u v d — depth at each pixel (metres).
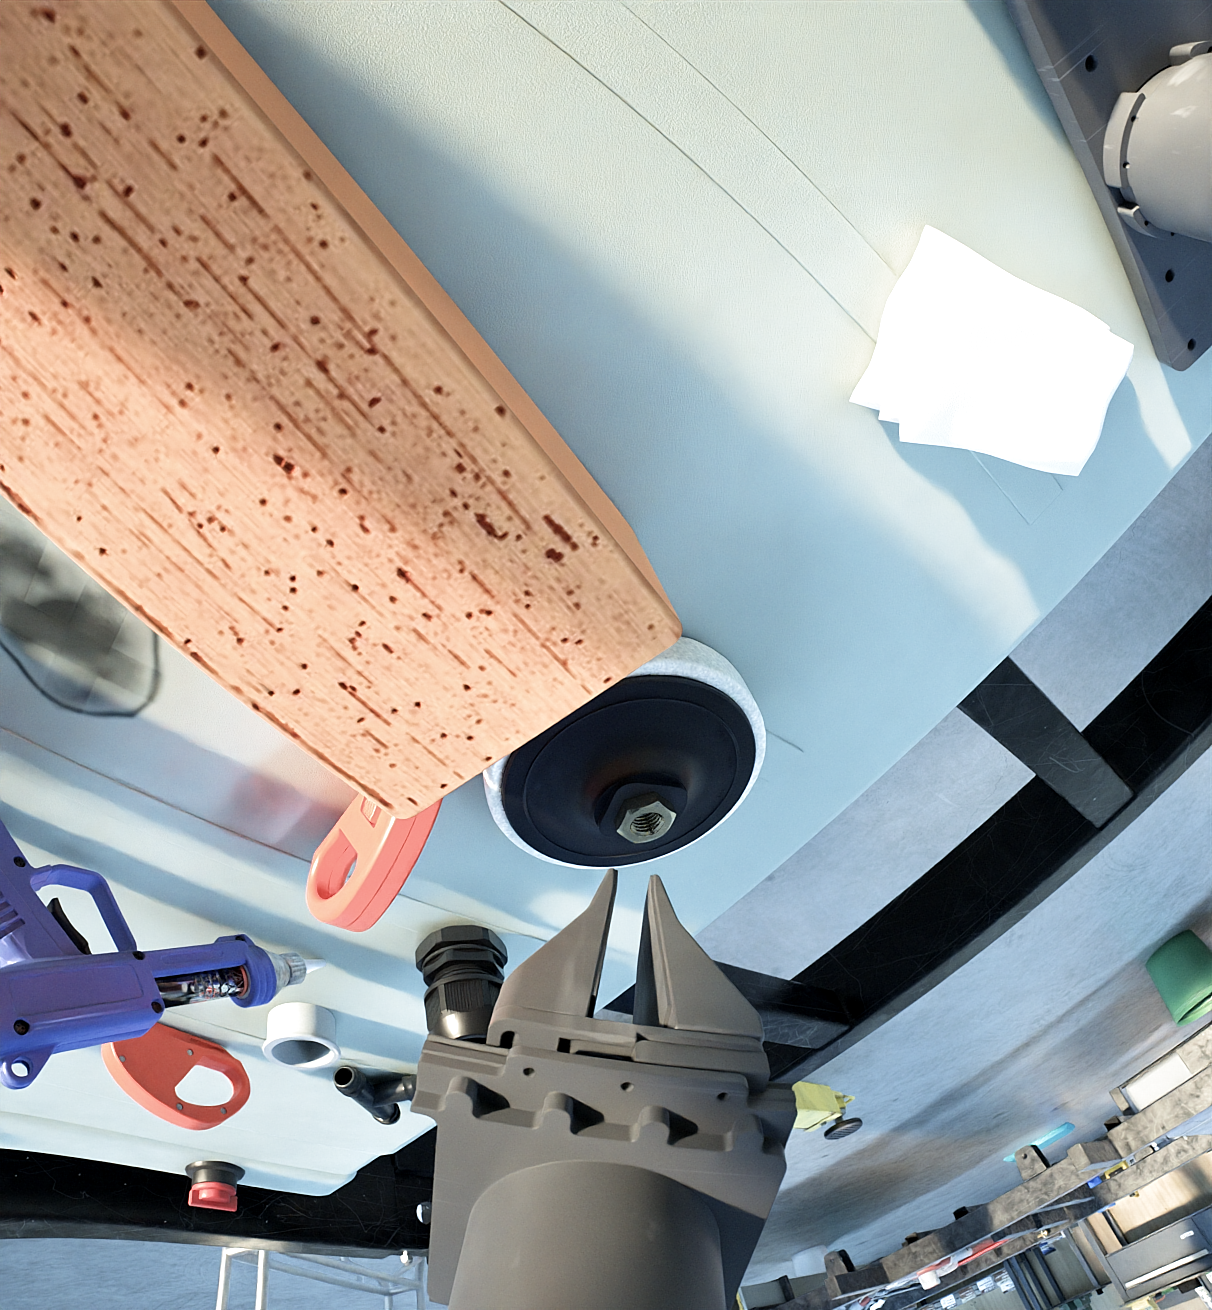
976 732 1.363
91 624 0.278
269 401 0.190
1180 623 1.357
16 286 0.156
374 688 0.245
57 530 0.192
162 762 0.322
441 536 0.222
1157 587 1.278
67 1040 0.269
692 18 0.210
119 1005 0.290
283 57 0.193
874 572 0.350
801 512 0.324
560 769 0.335
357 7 0.189
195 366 0.180
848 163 0.247
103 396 0.177
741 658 0.360
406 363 0.193
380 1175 0.766
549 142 0.226
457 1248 0.156
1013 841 0.763
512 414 0.207
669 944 0.204
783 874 1.459
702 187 0.244
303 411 0.194
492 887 0.412
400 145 0.217
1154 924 2.262
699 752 0.347
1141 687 0.721
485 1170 0.151
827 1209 3.454
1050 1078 3.062
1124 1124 2.140
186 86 0.143
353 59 0.198
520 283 0.250
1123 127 0.231
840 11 0.215
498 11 0.199
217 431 0.190
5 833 0.305
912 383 0.276
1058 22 0.214
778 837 0.441
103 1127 0.506
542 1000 0.171
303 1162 0.591
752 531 0.324
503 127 0.220
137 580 0.207
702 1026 0.170
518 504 0.222
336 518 0.212
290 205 0.165
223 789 0.338
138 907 0.369
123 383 0.177
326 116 0.206
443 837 0.383
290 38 0.190
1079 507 0.357
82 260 0.157
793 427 0.302
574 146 0.228
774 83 0.227
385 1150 0.589
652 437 0.292
